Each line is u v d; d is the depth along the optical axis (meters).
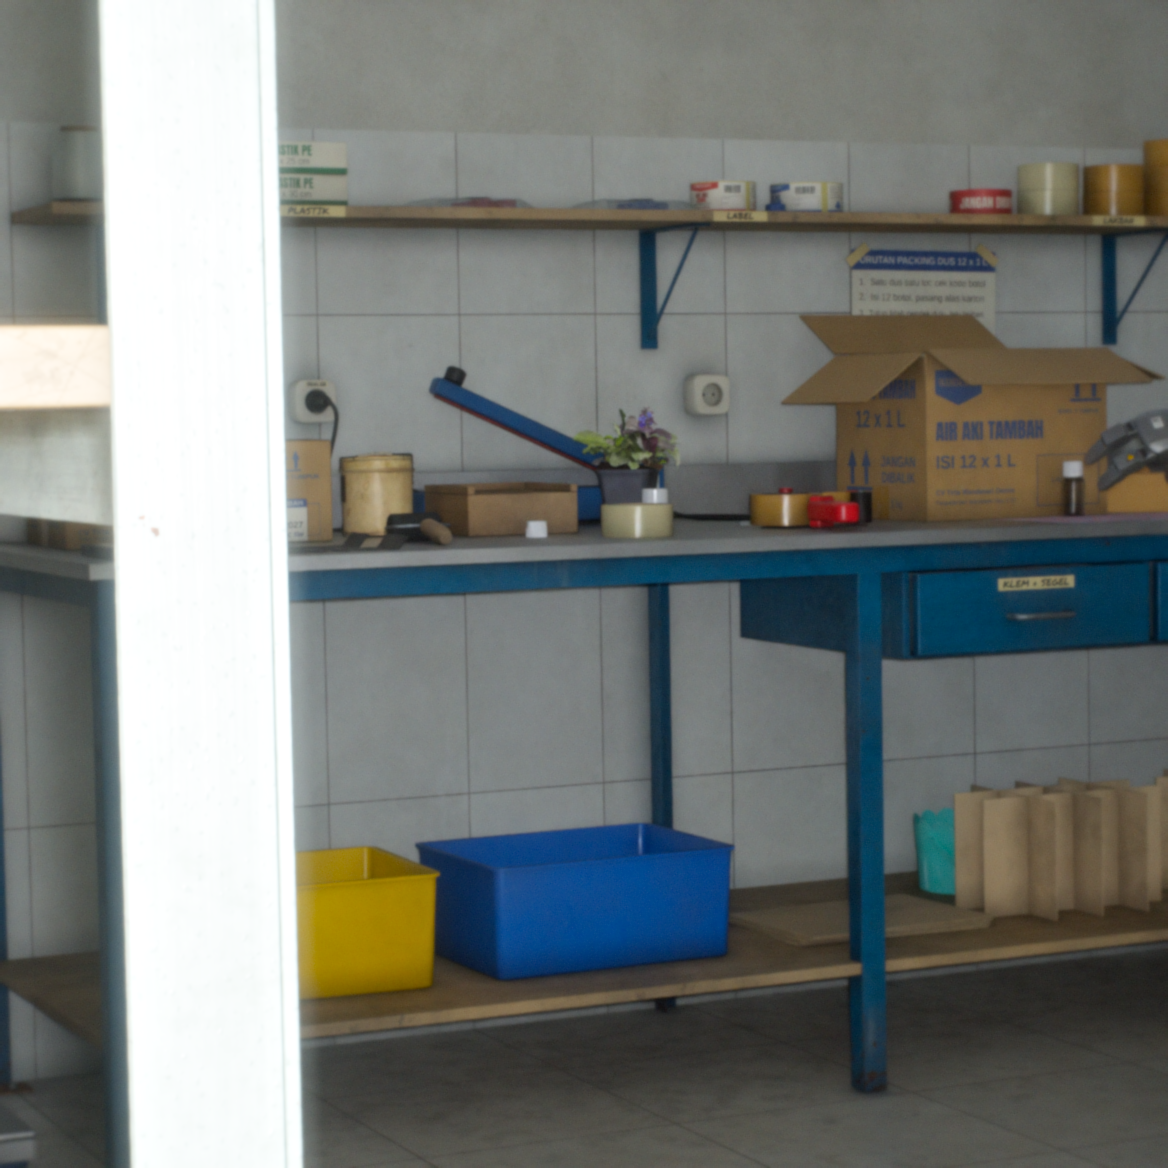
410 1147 4.190
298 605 4.806
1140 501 4.957
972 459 4.764
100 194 4.441
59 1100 4.514
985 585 4.489
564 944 4.395
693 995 5.153
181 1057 0.670
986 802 4.802
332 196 4.573
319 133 4.783
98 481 0.799
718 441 5.121
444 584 4.125
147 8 0.655
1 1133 4.010
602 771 5.056
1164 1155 4.071
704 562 4.298
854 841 4.454
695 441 5.102
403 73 4.840
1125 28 5.442
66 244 4.613
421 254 4.869
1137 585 4.609
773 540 4.328
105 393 0.661
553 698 5.010
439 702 4.921
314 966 4.238
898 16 5.235
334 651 4.837
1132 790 4.918
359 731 4.862
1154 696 5.542
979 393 4.764
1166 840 5.058
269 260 0.670
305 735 4.822
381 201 4.834
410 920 4.291
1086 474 4.869
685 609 5.110
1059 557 4.562
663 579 4.271
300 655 4.812
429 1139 4.234
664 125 5.048
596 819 5.056
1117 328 5.467
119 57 0.653
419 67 4.851
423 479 4.871
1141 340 5.491
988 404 4.773
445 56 4.870
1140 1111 4.323
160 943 0.667
